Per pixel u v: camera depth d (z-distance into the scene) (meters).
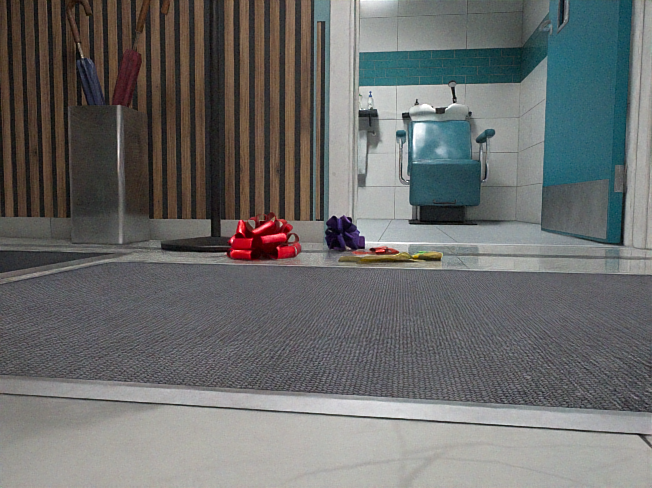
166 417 0.361
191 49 1.965
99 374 0.438
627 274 1.095
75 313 0.679
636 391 0.406
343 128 1.895
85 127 1.791
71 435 0.332
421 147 4.186
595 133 2.107
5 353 0.499
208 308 0.716
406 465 0.298
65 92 2.047
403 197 4.900
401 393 0.403
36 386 0.409
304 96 1.912
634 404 0.380
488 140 3.715
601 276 1.071
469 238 2.269
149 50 1.987
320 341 0.550
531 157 4.230
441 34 4.747
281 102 1.932
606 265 1.293
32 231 2.103
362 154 4.837
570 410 0.365
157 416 0.363
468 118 4.604
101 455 0.307
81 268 1.126
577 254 1.574
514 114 4.710
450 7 4.720
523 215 4.471
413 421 0.358
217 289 0.873
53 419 0.356
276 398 0.386
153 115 1.997
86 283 0.924
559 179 2.578
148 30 1.982
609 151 1.960
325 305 0.739
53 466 0.293
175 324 0.618
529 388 0.416
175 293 0.824
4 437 0.329
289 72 1.914
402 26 4.789
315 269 1.149
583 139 2.246
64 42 2.032
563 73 2.546
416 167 3.626
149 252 1.533
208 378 0.433
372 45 4.839
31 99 2.061
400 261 1.341
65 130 2.058
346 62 1.876
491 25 4.683
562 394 0.399
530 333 0.593
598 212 2.055
